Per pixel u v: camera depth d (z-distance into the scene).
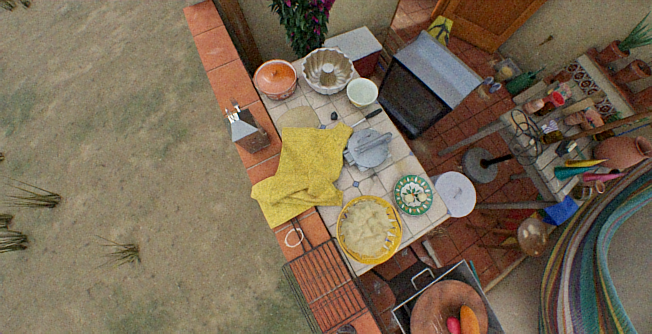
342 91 0.794
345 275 0.586
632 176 0.949
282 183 0.626
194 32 0.823
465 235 1.477
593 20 1.194
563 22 1.373
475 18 1.775
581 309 0.688
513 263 1.427
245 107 0.726
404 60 1.164
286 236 0.609
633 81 1.138
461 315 0.486
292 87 0.731
